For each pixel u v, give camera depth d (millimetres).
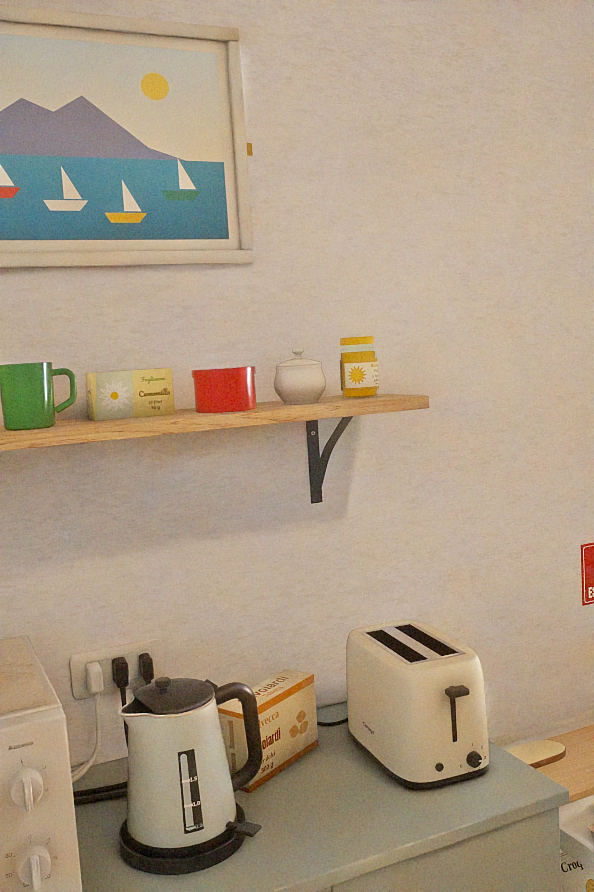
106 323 1449
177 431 1283
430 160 1688
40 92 1371
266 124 1542
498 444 1806
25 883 1020
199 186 1490
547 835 1316
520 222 1789
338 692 1688
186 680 1257
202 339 1521
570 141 1828
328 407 1385
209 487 1546
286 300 1582
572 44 1812
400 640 1459
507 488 1824
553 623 1904
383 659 1380
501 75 1743
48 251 1394
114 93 1419
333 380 1634
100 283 1440
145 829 1174
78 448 1444
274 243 1564
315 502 1631
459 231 1728
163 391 1376
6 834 1028
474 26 1708
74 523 1450
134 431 1256
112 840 1251
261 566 1599
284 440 1601
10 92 1352
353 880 1175
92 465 1456
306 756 1472
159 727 1165
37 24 1362
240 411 1358
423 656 1382
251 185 1538
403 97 1653
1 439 1180
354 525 1676
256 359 1566
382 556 1707
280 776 1408
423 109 1674
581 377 1887
